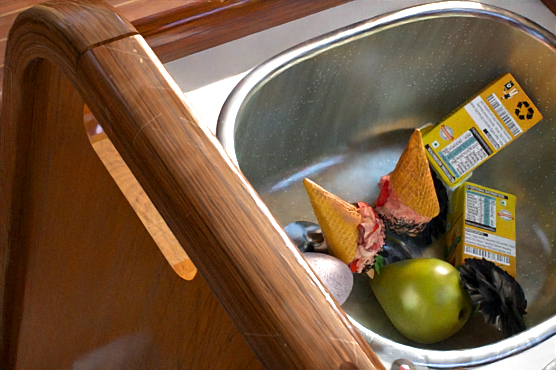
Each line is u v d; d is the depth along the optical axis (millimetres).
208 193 497
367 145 922
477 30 859
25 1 1979
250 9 736
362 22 801
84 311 724
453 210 880
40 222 739
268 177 865
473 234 843
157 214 579
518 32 852
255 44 761
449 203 884
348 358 458
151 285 595
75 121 607
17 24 601
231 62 744
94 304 698
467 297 779
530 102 839
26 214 762
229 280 477
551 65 851
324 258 776
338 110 875
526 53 861
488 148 848
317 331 463
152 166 507
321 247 835
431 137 856
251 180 850
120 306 654
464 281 776
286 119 828
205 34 728
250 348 483
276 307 466
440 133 854
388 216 806
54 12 563
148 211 578
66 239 701
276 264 480
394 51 848
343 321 469
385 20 808
